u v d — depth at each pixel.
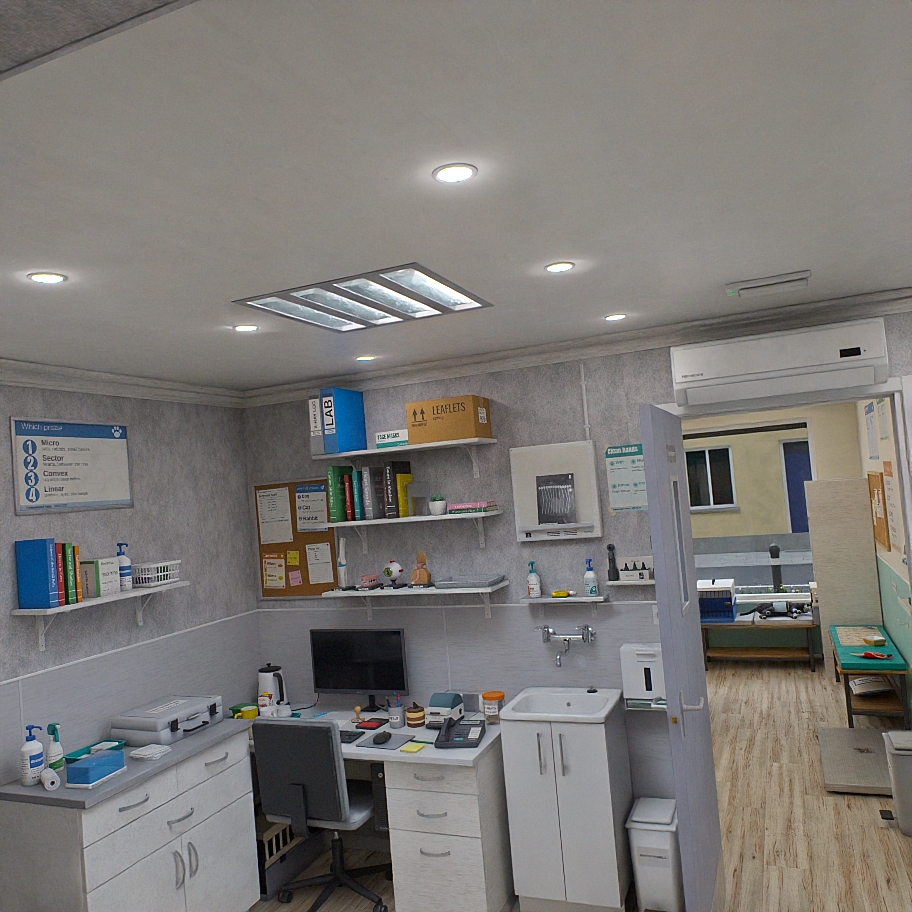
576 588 3.541
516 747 3.207
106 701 3.253
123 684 3.343
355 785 3.613
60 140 1.254
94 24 0.796
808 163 1.620
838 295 2.976
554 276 2.347
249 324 2.633
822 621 6.344
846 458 6.800
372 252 1.967
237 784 3.283
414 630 3.853
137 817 2.781
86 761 2.747
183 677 3.672
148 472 3.596
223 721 3.379
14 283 1.972
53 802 2.620
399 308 2.611
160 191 1.485
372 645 3.752
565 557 3.561
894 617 5.484
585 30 1.070
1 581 2.875
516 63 1.139
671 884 3.092
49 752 2.872
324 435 3.730
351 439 3.824
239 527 4.161
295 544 4.122
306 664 4.098
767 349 3.045
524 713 3.190
